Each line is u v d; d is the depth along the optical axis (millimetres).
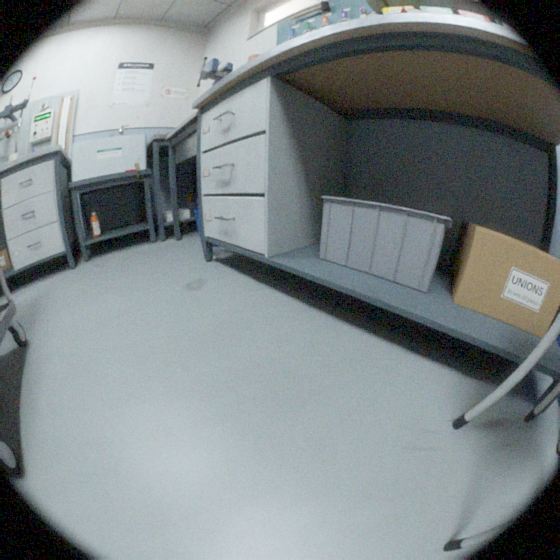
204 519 131
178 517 122
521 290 266
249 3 662
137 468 181
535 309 233
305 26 604
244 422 314
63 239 846
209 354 473
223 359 462
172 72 1242
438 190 665
